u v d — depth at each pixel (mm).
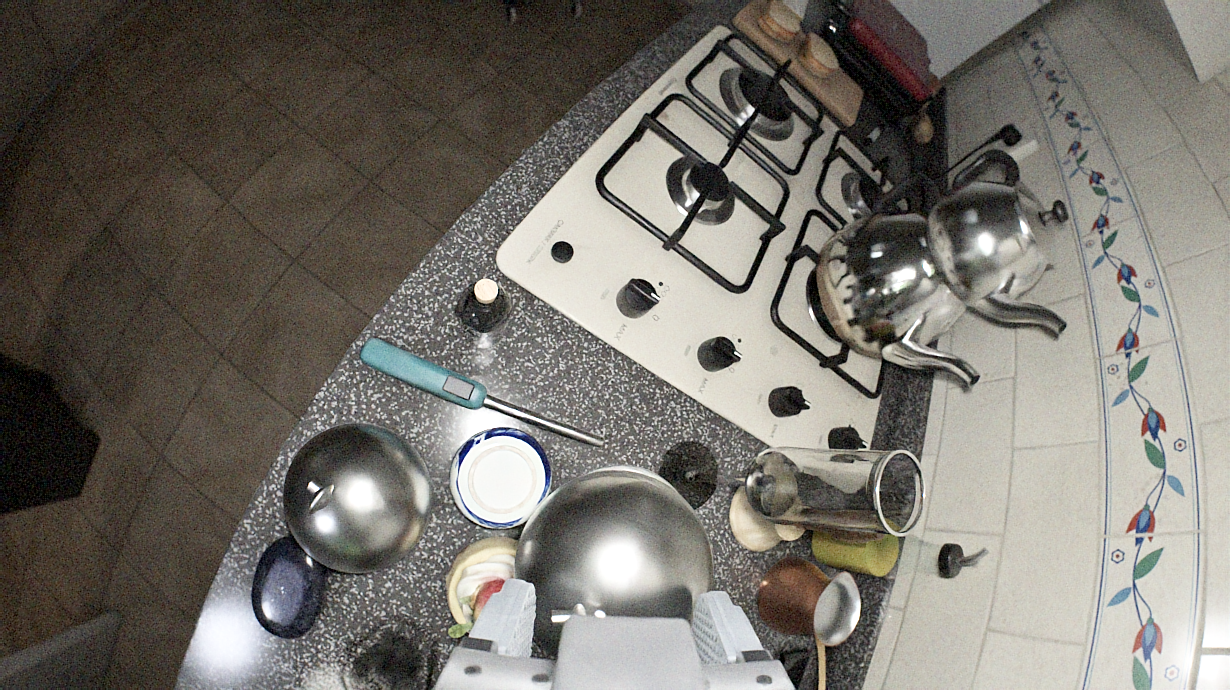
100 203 559
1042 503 347
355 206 1038
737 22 657
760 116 581
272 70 945
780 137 610
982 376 505
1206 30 280
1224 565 164
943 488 461
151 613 445
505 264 361
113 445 509
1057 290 464
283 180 931
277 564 195
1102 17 580
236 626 175
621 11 1803
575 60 1582
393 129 1144
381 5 1197
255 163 888
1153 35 437
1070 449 351
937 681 317
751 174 556
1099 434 331
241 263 829
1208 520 196
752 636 125
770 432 455
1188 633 161
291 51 989
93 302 528
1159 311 324
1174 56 389
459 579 250
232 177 842
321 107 1027
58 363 422
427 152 1188
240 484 711
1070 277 454
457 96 1284
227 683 151
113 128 584
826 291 475
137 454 552
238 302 808
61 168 445
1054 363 420
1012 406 442
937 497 461
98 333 530
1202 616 159
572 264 394
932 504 461
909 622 387
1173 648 165
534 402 349
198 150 782
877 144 790
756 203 483
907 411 565
